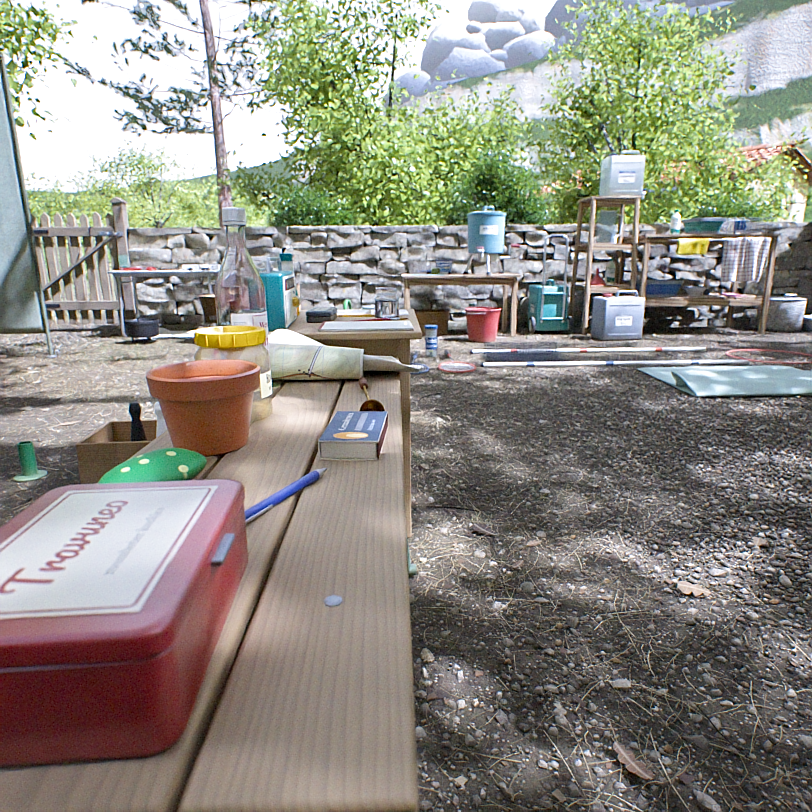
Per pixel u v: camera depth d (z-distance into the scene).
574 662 0.985
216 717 0.275
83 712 0.242
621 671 0.964
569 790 0.748
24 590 0.266
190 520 0.335
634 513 1.545
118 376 3.373
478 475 1.815
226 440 0.633
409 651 0.320
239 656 0.317
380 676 0.300
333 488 0.543
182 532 0.320
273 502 0.498
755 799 0.740
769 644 1.030
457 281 4.739
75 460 1.966
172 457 0.549
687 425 2.338
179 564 0.288
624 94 7.524
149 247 5.192
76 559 0.293
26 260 3.856
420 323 4.891
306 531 0.459
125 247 5.165
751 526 1.451
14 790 0.239
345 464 0.605
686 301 4.776
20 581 0.274
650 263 5.297
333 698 0.286
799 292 5.388
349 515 0.486
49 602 0.257
